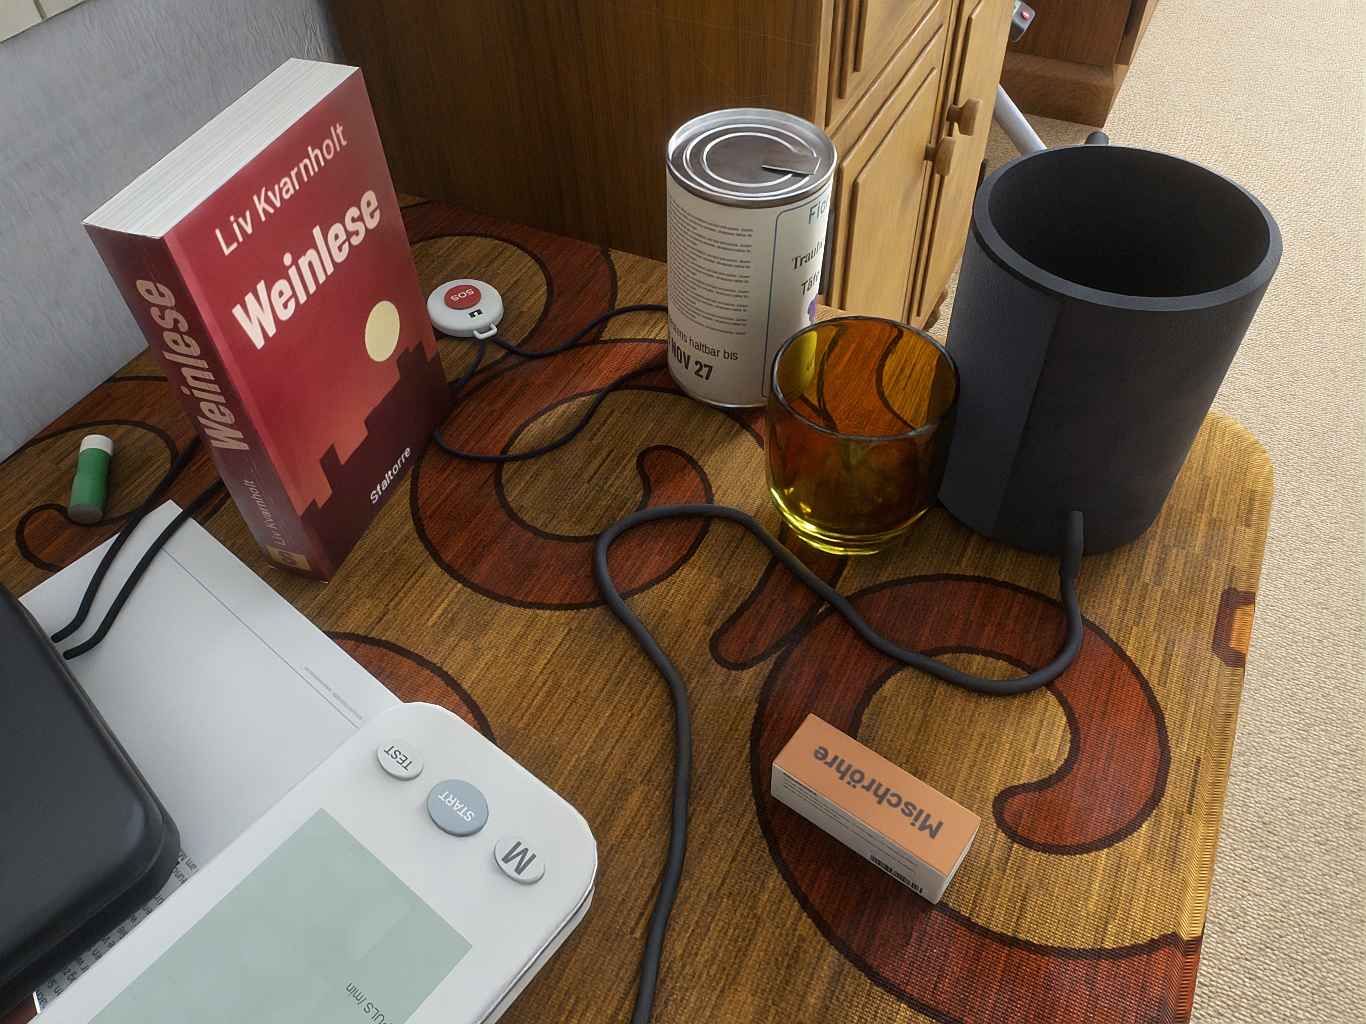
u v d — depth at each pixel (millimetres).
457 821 348
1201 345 367
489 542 473
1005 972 341
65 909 326
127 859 336
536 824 349
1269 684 951
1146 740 395
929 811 352
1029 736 398
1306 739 913
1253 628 993
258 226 365
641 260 618
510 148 699
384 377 465
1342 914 812
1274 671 960
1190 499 476
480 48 652
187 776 398
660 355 557
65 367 612
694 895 361
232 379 370
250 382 380
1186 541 459
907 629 433
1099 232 450
